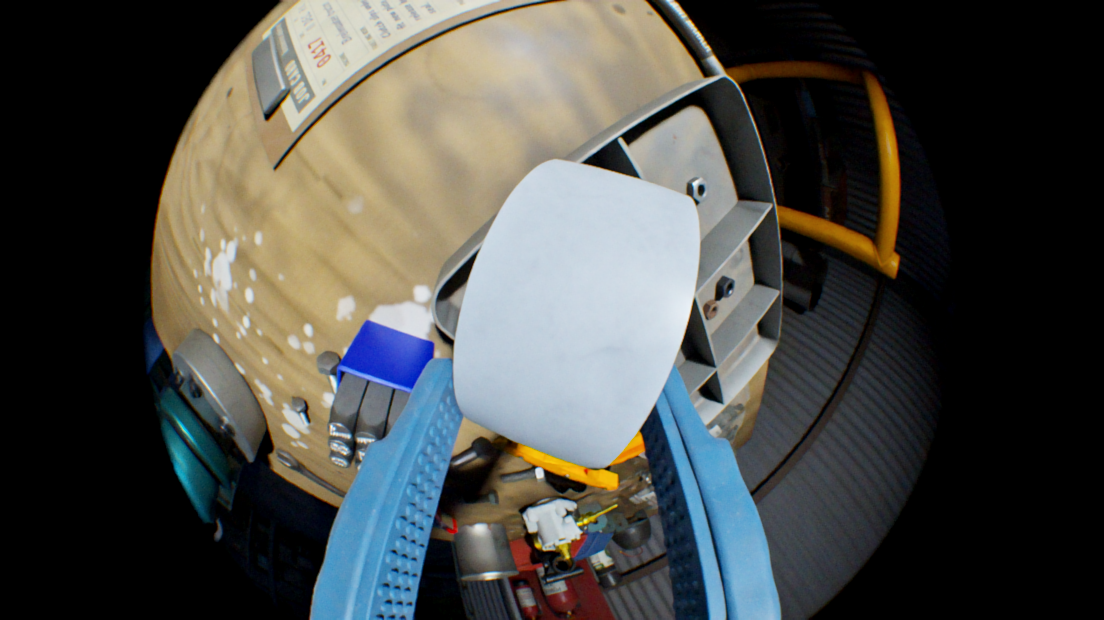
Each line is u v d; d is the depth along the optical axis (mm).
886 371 476
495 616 924
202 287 57
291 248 95
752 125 107
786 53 313
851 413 608
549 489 294
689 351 235
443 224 125
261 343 104
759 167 131
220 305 74
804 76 275
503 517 313
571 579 912
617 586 774
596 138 110
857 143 424
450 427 63
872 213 599
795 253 1027
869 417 473
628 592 763
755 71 467
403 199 112
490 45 84
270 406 123
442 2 55
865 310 782
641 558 915
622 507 471
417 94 87
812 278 901
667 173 144
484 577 261
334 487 186
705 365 219
